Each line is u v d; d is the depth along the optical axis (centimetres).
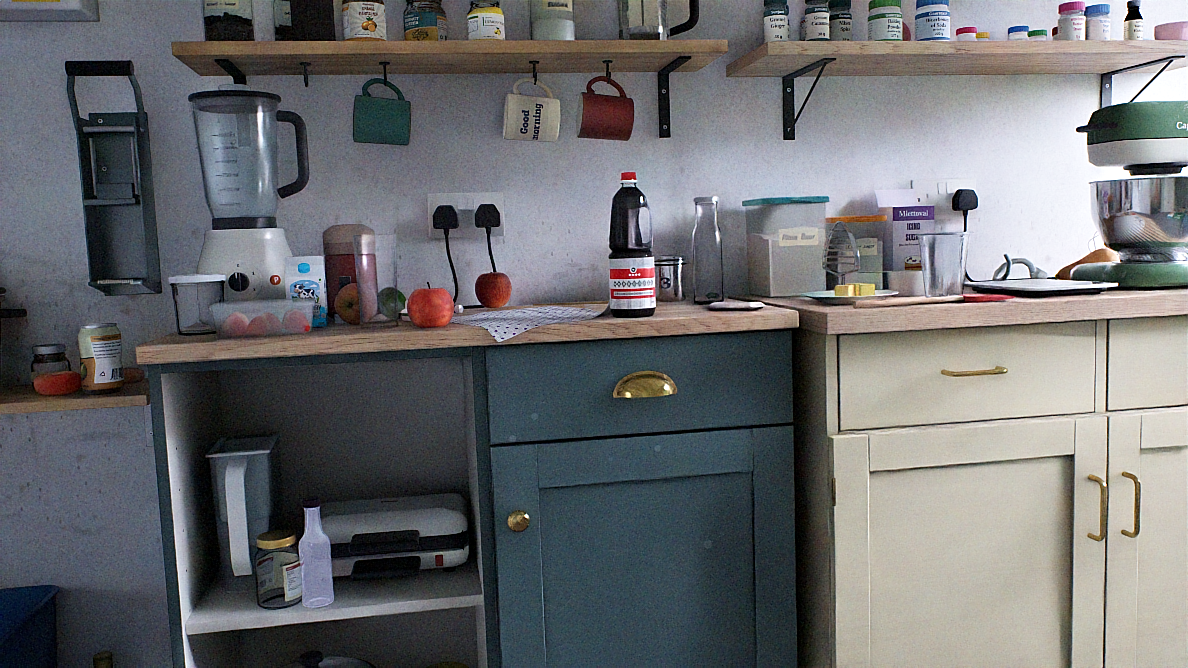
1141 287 170.4
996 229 208.4
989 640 162.8
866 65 186.6
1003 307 155.5
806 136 199.1
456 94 186.2
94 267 172.2
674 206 195.7
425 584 160.4
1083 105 209.2
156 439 143.0
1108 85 208.9
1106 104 209.5
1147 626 168.0
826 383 154.7
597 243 193.7
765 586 160.0
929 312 153.3
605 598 156.3
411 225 187.0
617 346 151.8
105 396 159.0
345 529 161.2
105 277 177.8
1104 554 164.2
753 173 197.9
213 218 163.2
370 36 166.2
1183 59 193.8
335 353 143.2
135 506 183.1
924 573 159.5
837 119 199.9
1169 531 166.9
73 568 182.2
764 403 157.0
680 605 158.6
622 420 153.1
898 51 175.6
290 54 161.1
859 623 157.5
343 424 186.2
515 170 189.5
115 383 161.9
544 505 153.1
